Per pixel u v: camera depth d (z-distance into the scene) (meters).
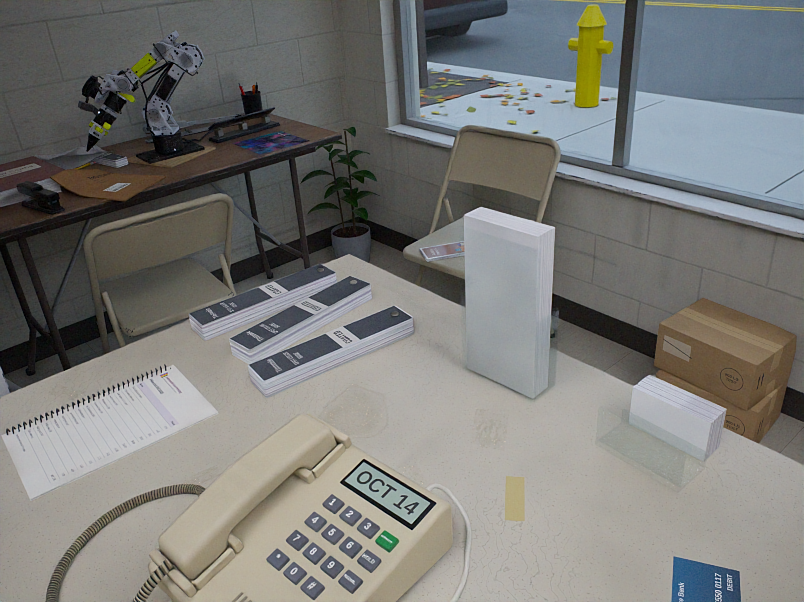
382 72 3.100
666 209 2.284
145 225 1.933
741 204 2.161
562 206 2.607
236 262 3.248
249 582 0.589
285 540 0.616
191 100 2.856
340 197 3.536
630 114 2.365
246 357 0.940
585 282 2.656
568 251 2.664
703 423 0.711
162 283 2.321
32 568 0.660
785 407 2.216
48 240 2.664
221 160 2.422
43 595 0.632
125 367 0.956
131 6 2.588
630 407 0.814
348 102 3.367
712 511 0.670
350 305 1.049
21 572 0.657
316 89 3.234
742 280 2.174
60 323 2.798
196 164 2.400
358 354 0.937
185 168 2.367
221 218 2.115
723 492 0.690
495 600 0.599
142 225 1.928
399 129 3.155
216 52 2.860
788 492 0.685
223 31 2.851
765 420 2.084
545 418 0.806
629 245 2.444
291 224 3.389
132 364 0.962
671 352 2.150
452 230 2.556
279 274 3.336
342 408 0.846
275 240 2.962
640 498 0.690
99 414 0.861
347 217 3.609
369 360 0.934
